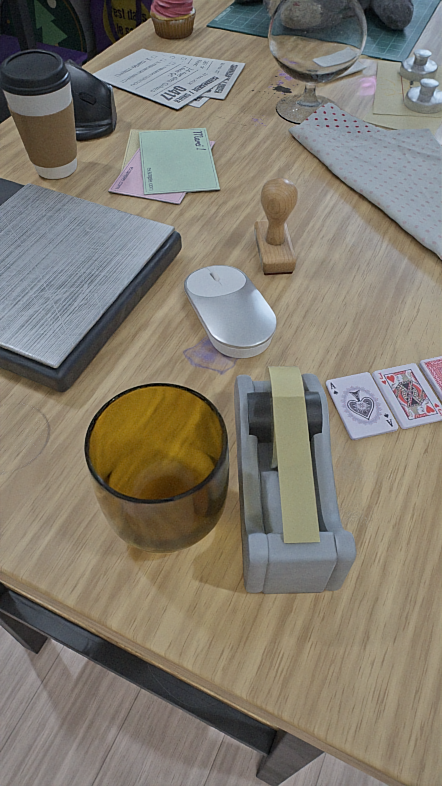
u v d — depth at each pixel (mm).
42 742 1059
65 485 381
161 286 502
